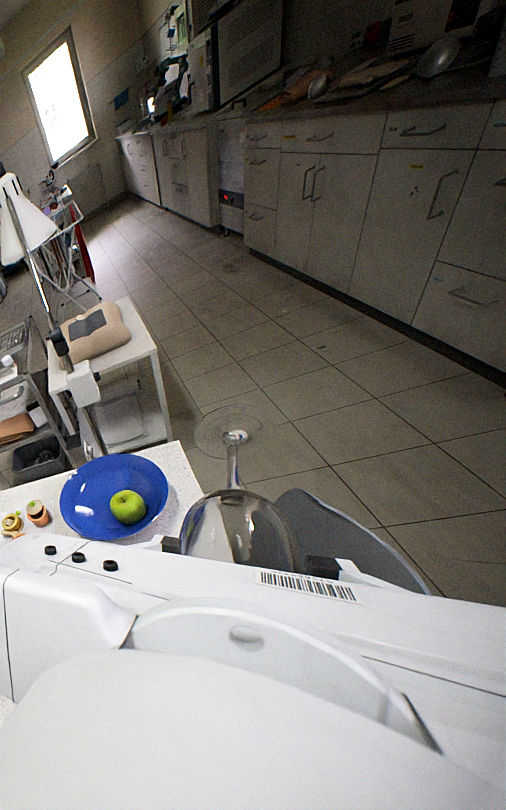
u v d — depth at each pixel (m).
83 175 5.672
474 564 0.877
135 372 2.259
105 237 4.838
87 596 0.088
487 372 1.128
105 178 5.755
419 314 1.264
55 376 1.385
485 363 1.126
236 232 2.810
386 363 1.367
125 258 3.818
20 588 0.102
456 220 1.043
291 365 1.615
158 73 3.196
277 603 0.093
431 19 1.151
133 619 0.091
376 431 1.219
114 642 0.084
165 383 2.021
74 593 0.091
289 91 1.646
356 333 1.537
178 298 2.600
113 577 0.118
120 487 0.774
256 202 2.100
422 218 1.143
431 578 0.903
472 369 1.173
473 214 0.993
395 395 1.266
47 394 1.695
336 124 1.359
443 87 0.970
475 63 0.942
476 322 1.077
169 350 2.218
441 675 0.067
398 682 0.066
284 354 1.682
